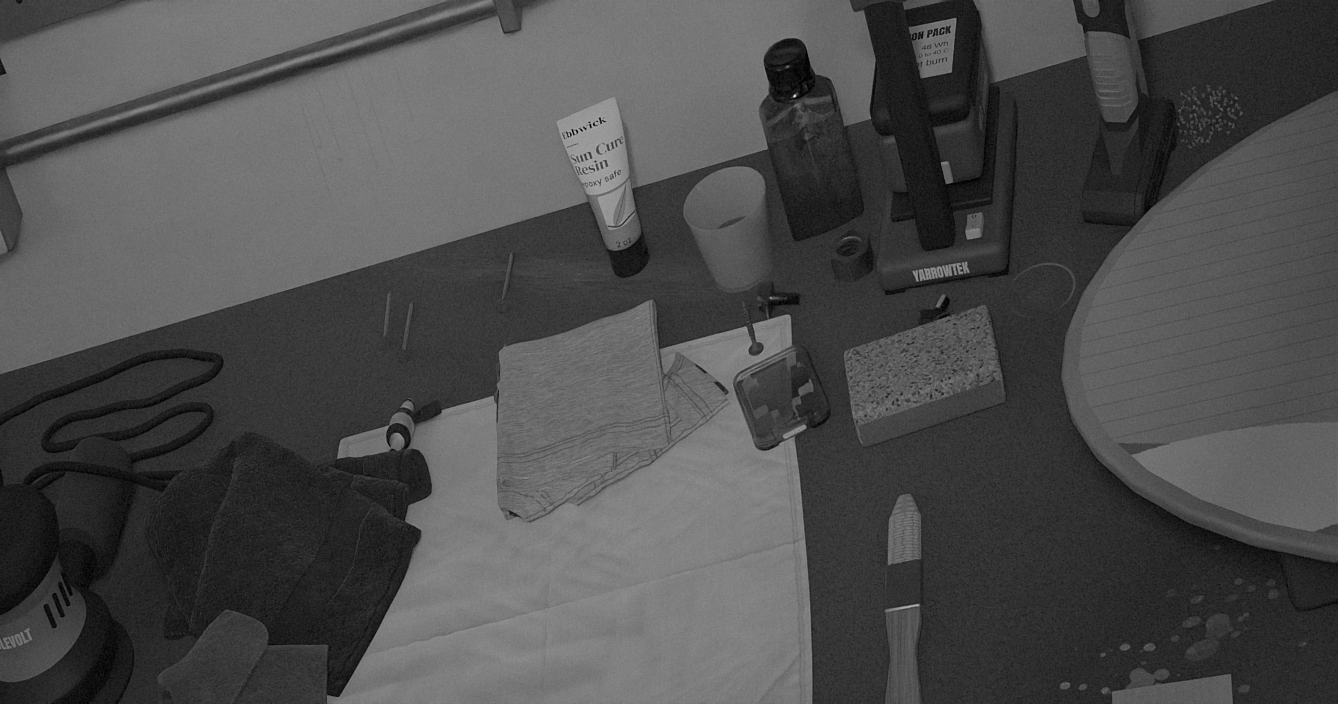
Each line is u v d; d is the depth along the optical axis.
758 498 2.043
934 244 2.127
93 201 2.427
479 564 2.098
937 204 2.110
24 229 2.445
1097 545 1.895
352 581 2.124
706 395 2.139
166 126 2.388
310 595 2.108
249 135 2.386
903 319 2.131
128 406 2.396
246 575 2.123
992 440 2.003
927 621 1.899
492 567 2.091
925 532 1.960
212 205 2.419
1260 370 1.865
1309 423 1.815
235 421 2.335
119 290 2.465
